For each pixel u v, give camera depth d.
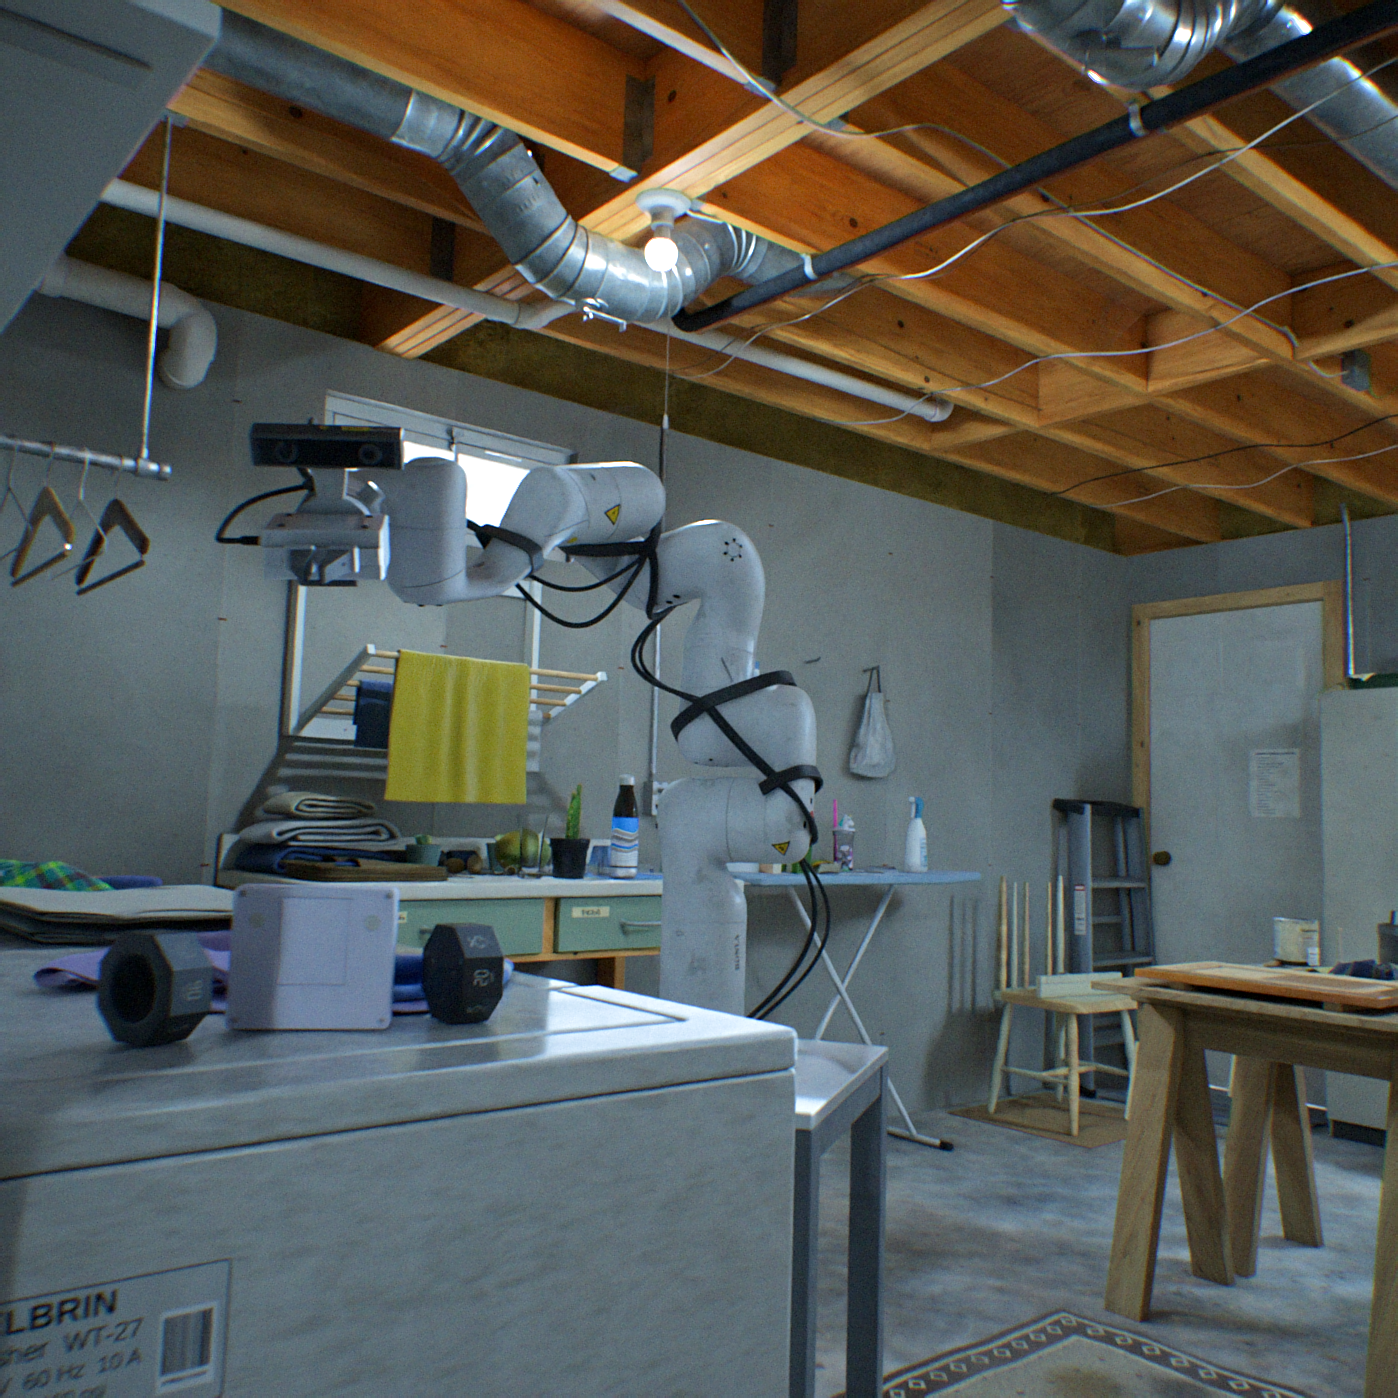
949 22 1.956
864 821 4.560
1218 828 5.321
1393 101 2.233
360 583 3.366
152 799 2.998
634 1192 0.794
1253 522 5.342
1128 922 5.430
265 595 3.199
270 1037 0.798
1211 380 3.520
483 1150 0.728
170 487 3.064
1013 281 3.257
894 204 2.971
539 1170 0.751
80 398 2.945
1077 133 2.713
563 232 2.535
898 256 2.970
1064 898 5.313
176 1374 0.614
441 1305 0.706
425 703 3.003
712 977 1.351
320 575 0.960
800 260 2.973
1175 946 5.421
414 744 2.974
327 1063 0.723
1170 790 5.506
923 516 4.864
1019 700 5.189
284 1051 0.754
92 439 2.956
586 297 2.627
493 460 3.703
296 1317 0.654
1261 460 4.919
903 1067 4.620
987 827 5.010
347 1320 0.671
